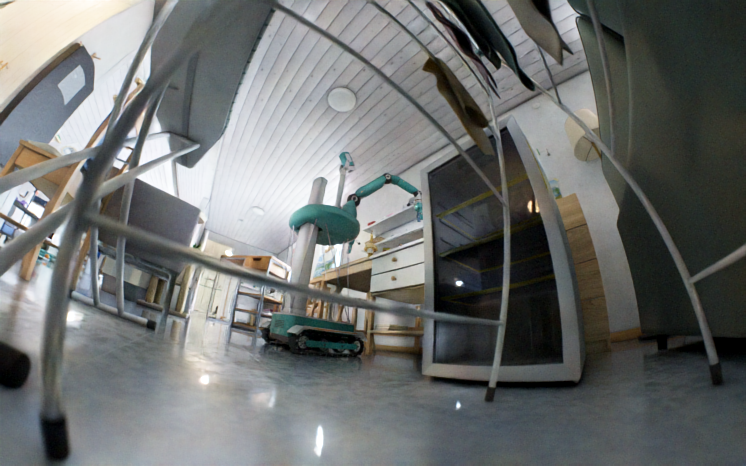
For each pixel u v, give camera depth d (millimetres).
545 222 486
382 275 1637
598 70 359
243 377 399
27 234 86
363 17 1280
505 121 665
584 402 205
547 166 1448
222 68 547
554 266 438
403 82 1824
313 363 823
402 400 394
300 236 1543
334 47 1538
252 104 2078
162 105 633
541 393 319
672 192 207
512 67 411
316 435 206
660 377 148
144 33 1176
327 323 1356
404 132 2399
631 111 265
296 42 1479
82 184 63
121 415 96
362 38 1454
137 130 749
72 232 59
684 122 111
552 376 350
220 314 5064
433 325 695
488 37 505
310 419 254
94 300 421
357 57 218
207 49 471
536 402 276
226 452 124
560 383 352
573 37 964
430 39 1397
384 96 1991
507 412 262
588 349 641
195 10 343
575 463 86
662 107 151
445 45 1422
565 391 288
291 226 1607
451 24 383
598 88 424
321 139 2580
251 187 3560
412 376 691
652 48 102
